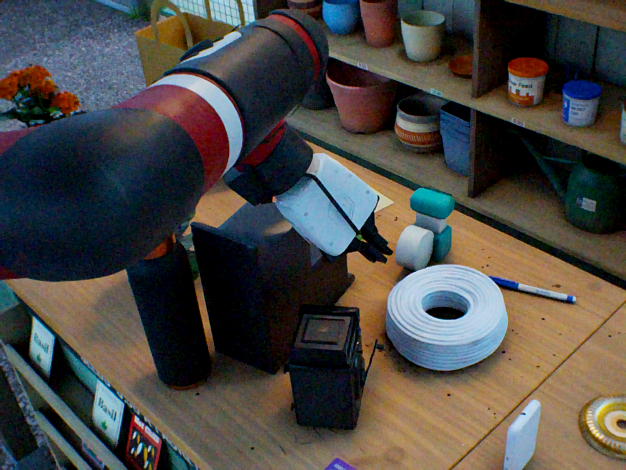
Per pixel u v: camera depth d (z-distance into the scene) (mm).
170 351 1061
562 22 2663
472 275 1173
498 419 1030
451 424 1030
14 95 1333
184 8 4490
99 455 1312
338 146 3240
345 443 1019
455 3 2960
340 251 1011
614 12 2107
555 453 981
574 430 1006
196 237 1032
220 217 1441
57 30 4782
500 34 2551
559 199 2809
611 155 2293
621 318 1160
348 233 1012
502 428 1018
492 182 2904
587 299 1197
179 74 602
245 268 1014
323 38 818
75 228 469
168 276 988
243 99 611
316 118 3411
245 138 619
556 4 2176
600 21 2089
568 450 983
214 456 1017
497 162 2871
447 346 1074
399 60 2884
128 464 1280
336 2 3146
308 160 954
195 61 622
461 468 975
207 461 1012
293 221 985
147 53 1495
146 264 980
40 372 1460
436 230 1270
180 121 541
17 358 1461
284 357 1133
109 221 474
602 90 2596
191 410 1082
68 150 475
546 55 2778
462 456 990
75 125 492
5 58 4503
